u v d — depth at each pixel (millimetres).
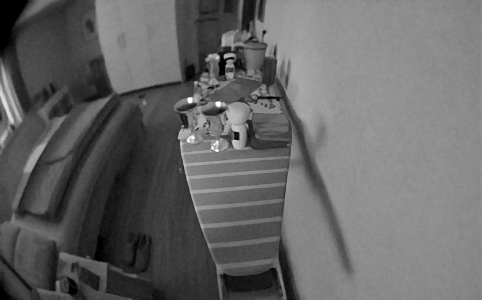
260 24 1461
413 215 205
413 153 202
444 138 150
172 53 2063
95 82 1818
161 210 1188
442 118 149
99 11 871
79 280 304
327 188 475
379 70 238
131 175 1322
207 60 673
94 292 321
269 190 430
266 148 514
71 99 1518
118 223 1014
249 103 670
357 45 274
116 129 1120
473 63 87
